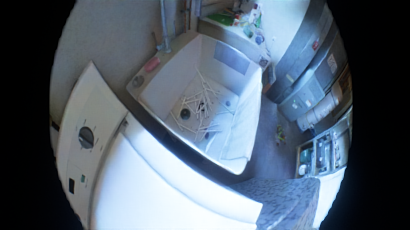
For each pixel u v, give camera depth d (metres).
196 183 0.198
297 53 0.732
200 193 0.188
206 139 0.607
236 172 0.263
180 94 0.706
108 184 0.129
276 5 0.717
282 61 1.184
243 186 0.764
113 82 0.284
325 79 0.437
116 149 0.177
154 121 0.768
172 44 0.494
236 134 0.450
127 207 0.122
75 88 0.071
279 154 1.126
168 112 0.637
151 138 0.228
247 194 0.552
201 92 0.747
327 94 0.486
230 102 0.743
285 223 0.112
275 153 1.132
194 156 1.053
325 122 0.912
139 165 0.177
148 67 0.365
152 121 0.736
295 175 0.877
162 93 0.491
